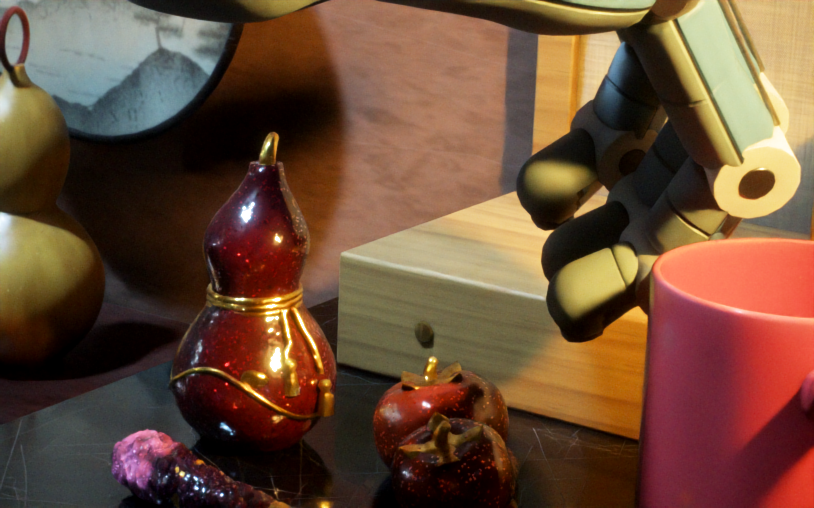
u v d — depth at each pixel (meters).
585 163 0.660
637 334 0.696
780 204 0.595
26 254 0.904
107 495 0.643
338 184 0.950
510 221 0.813
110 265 1.043
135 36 0.934
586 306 0.612
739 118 0.576
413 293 0.745
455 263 0.751
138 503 0.638
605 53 0.847
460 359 0.739
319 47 0.940
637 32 0.556
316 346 0.674
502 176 0.898
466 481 0.610
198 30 0.912
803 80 0.800
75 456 0.674
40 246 0.908
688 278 0.589
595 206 0.841
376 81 0.926
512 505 0.626
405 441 0.628
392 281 0.749
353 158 0.942
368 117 0.933
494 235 0.791
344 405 0.731
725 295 0.599
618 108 0.655
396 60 0.917
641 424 0.572
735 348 0.531
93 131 0.961
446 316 0.739
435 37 0.903
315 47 0.941
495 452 0.617
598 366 0.707
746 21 0.808
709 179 0.591
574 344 0.711
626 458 0.691
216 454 0.680
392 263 0.749
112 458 0.640
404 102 0.920
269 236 0.662
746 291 0.601
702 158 0.584
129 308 1.042
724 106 0.572
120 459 0.637
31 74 0.976
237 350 0.664
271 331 0.668
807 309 0.601
